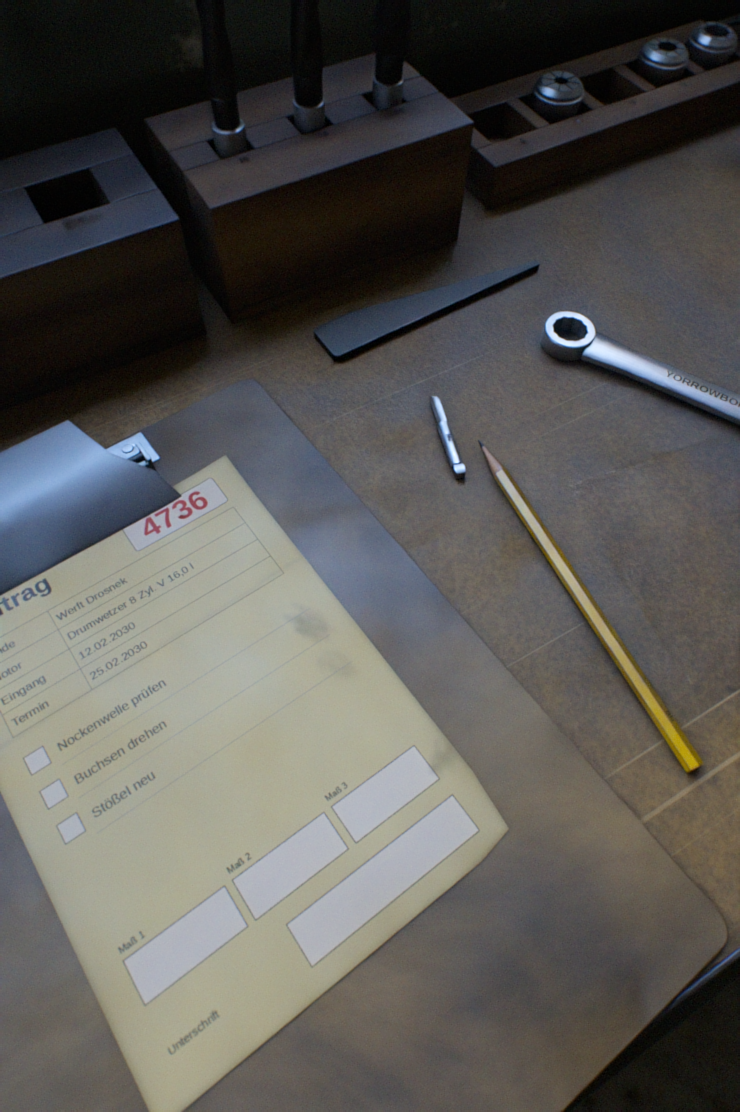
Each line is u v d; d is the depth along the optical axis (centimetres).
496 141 47.3
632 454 35.6
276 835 26.2
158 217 33.2
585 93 46.7
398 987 23.9
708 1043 100.5
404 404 37.0
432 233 42.0
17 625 30.1
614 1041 23.2
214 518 32.9
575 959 24.4
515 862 25.9
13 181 34.4
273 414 36.1
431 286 41.4
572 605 31.4
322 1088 22.5
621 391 37.6
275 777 27.2
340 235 38.7
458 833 26.3
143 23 40.3
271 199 34.8
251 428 35.6
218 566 31.7
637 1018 23.6
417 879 25.5
